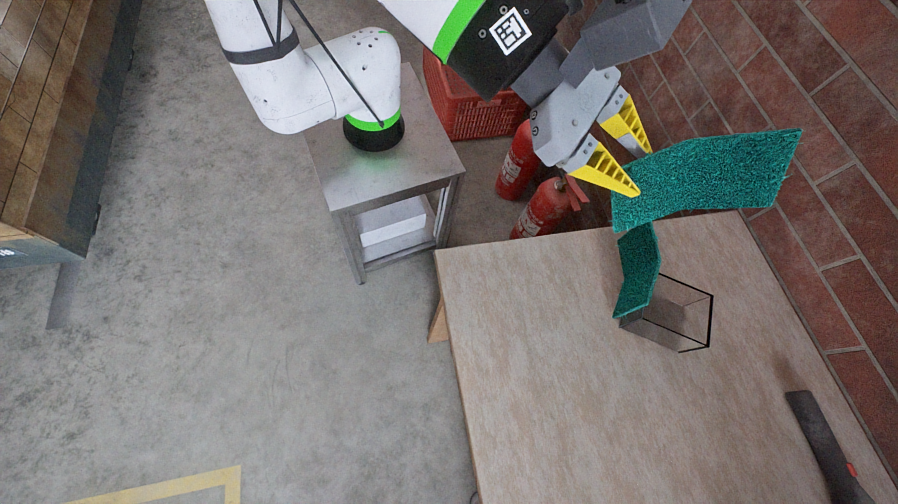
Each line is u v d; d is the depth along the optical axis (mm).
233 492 1046
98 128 1191
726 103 714
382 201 883
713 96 738
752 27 650
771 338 602
